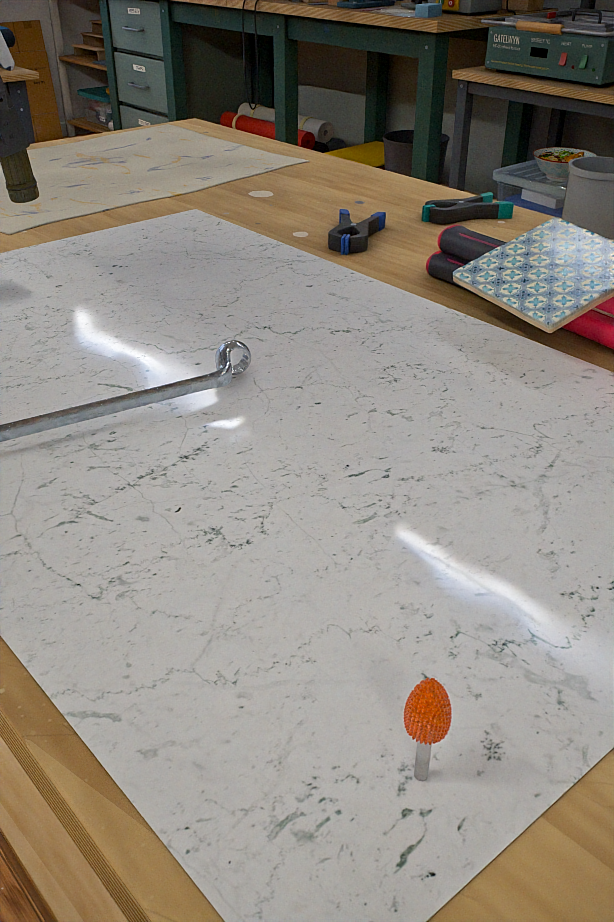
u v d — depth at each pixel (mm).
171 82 4021
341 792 388
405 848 365
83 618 483
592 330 778
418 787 390
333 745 410
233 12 3543
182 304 868
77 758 404
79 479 601
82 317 840
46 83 5181
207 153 1408
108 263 968
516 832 371
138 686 441
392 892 348
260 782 392
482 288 782
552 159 2867
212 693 437
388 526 555
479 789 389
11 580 510
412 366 751
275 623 480
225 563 524
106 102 5048
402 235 1056
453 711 427
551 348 782
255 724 420
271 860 360
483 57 3426
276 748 408
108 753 406
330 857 361
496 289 776
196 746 409
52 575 514
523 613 487
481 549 536
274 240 1037
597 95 2450
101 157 1384
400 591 502
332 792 388
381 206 1160
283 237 1049
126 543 540
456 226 898
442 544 540
